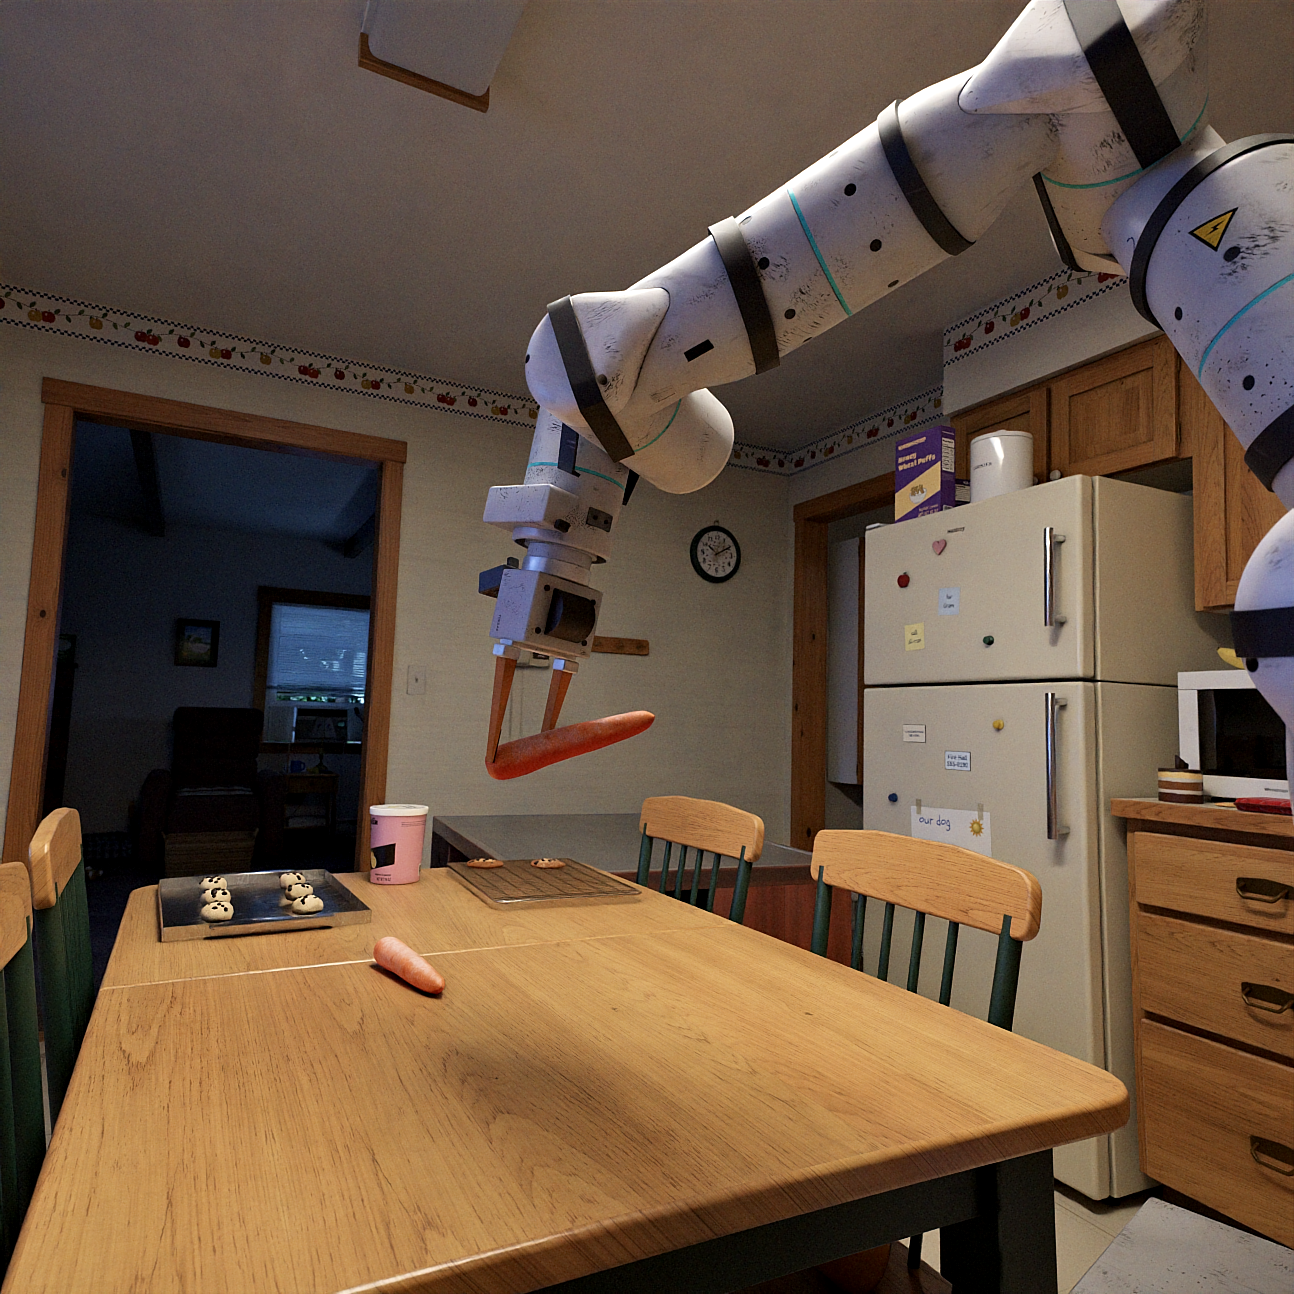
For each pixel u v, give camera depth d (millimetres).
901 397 3677
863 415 3894
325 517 6757
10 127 2188
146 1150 624
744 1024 904
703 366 668
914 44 1819
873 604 2733
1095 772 2086
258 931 1227
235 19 1818
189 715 6624
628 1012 930
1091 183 585
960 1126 692
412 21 1688
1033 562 2223
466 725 3544
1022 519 2262
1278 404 478
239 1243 518
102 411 3028
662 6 1739
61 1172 595
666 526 4031
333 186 2350
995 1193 774
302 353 3350
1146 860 2010
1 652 2873
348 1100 705
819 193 609
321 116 2085
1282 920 1768
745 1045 846
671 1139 652
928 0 1714
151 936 1203
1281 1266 549
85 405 3007
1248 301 494
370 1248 514
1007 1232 772
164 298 3022
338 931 1247
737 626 4175
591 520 822
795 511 4272
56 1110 1028
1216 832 1904
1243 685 2015
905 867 1152
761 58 1862
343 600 7719
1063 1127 727
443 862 2766
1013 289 2778
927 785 2486
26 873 883
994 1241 773
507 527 847
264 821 6288
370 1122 668
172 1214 547
